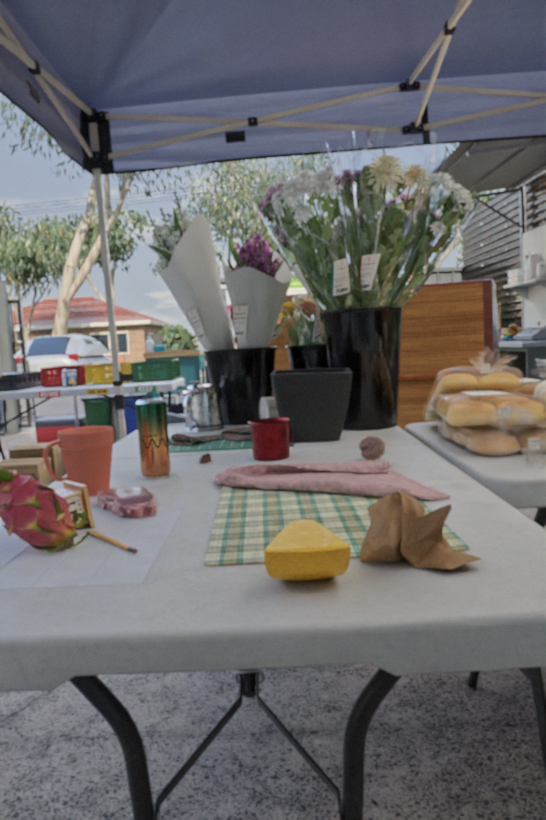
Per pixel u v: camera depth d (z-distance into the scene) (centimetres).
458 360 289.0
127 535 85.4
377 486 97.9
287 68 287.2
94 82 283.9
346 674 190.9
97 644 55.5
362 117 306.8
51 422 604.8
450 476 110.7
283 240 172.9
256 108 306.2
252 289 184.4
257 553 74.8
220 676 193.6
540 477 106.4
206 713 174.0
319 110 306.7
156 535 84.8
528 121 304.7
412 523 64.6
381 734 160.4
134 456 148.6
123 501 95.7
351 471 113.2
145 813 73.8
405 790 139.4
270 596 62.5
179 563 73.4
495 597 59.2
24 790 144.9
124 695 185.1
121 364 469.8
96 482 109.1
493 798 134.9
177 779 78.7
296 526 68.8
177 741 161.8
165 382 457.6
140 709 177.4
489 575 64.7
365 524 84.2
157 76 288.5
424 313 292.0
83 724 171.0
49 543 79.4
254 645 55.4
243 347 191.3
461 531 79.7
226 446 154.3
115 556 76.9
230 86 297.0
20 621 59.2
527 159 495.0
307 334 194.8
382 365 168.0
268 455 133.4
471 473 117.6
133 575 70.1
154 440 120.5
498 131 305.2
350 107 306.5
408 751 153.0
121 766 152.6
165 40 271.0
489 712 166.9
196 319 191.0
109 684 191.7
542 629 55.2
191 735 164.6
